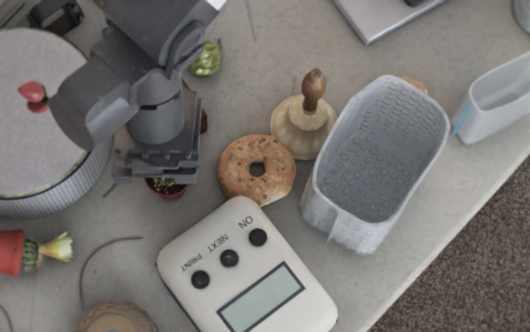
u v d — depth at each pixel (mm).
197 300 892
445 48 1112
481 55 1112
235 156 1029
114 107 753
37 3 1038
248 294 894
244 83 1086
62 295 997
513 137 1080
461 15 1128
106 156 1028
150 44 715
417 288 1772
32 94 943
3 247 954
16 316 987
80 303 996
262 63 1095
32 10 1038
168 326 992
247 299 892
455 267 1788
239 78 1087
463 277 1783
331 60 1100
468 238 1809
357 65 1100
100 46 749
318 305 894
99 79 736
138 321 925
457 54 1111
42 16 1034
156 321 993
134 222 1027
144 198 1036
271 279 899
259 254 908
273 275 901
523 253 1807
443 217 1045
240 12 1115
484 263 1794
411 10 1110
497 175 1064
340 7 1114
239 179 1019
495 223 1819
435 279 1785
